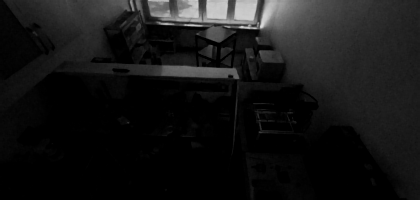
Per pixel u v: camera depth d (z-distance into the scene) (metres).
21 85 1.409
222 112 2.100
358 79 1.408
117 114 2.220
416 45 1.012
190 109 1.711
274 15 3.458
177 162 2.580
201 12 4.246
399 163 1.079
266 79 3.055
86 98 2.291
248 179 1.704
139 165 1.338
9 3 1.281
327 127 1.763
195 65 4.416
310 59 2.124
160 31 4.606
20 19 1.357
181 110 2.309
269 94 2.349
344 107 1.546
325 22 1.861
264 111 1.970
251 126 2.004
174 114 2.152
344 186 1.283
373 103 1.269
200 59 4.626
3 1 1.245
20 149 1.685
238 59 4.699
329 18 1.798
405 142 1.050
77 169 1.706
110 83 2.210
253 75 3.151
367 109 1.316
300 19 2.415
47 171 1.668
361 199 1.157
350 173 1.239
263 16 4.058
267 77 3.023
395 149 1.105
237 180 1.643
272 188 1.651
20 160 1.689
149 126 1.797
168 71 1.836
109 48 3.045
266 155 1.892
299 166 1.817
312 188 1.665
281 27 3.100
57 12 1.671
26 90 1.448
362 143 1.337
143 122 2.145
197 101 1.741
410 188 1.014
